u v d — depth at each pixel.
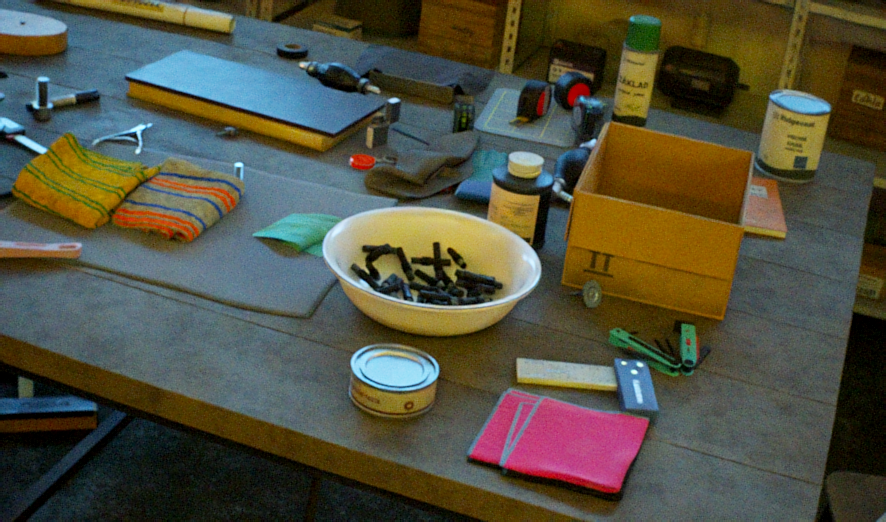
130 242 1.797
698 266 1.773
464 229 1.816
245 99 2.232
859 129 3.749
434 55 3.995
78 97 2.211
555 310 1.774
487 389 1.580
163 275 1.726
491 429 1.496
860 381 3.574
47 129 2.112
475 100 2.455
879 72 3.664
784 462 1.512
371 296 1.597
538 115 2.385
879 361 3.687
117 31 2.581
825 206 2.212
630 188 2.062
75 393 1.596
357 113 2.233
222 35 2.624
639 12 4.107
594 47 3.867
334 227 1.741
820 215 2.175
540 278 1.851
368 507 2.845
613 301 1.816
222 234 1.852
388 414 1.496
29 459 2.833
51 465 2.826
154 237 1.819
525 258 1.742
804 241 2.073
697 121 2.504
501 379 1.604
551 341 1.699
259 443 1.481
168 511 2.744
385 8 4.060
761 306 1.856
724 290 1.784
